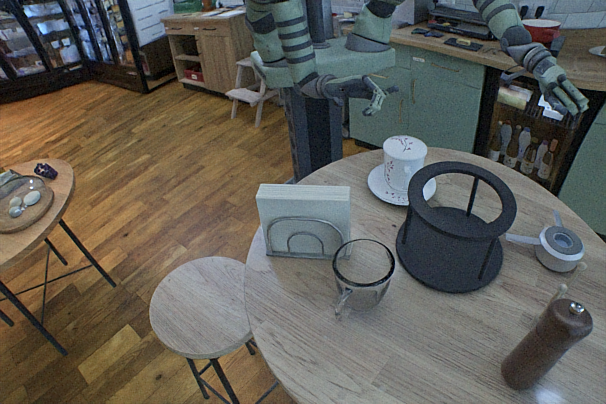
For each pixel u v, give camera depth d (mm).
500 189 553
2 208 1345
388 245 658
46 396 1416
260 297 601
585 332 315
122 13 3360
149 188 2596
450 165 613
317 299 587
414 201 552
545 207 680
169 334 866
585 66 1486
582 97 603
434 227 511
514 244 618
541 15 1737
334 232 613
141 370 1514
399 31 2003
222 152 2849
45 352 1590
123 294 1870
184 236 2181
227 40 3021
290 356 514
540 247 571
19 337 1667
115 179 2748
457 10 1986
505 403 408
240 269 1015
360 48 1299
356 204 749
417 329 522
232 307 920
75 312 1782
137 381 1469
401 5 2061
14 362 1558
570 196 1709
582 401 401
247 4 1055
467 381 442
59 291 1904
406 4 2034
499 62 1582
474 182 616
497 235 485
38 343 1632
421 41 1833
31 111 4493
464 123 1969
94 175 2842
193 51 3808
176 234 2200
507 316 509
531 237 587
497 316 513
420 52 1894
